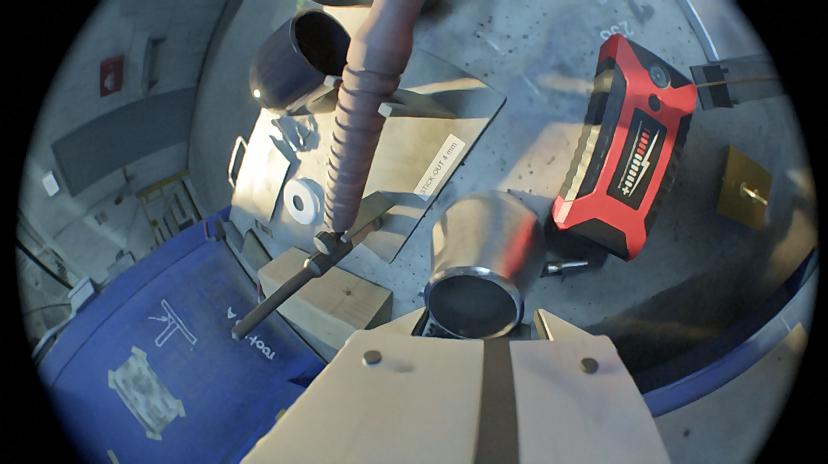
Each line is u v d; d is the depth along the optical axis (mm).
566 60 118
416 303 321
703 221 109
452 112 168
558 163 167
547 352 56
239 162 1746
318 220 315
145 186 1747
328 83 80
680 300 153
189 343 358
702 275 126
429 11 132
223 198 2232
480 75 154
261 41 1004
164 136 1554
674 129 76
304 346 618
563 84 130
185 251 430
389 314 349
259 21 903
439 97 169
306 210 304
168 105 1271
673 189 120
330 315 268
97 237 1048
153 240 2611
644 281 172
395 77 76
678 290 152
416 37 151
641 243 122
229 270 529
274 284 294
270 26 919
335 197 129
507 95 155
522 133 167
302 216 314
